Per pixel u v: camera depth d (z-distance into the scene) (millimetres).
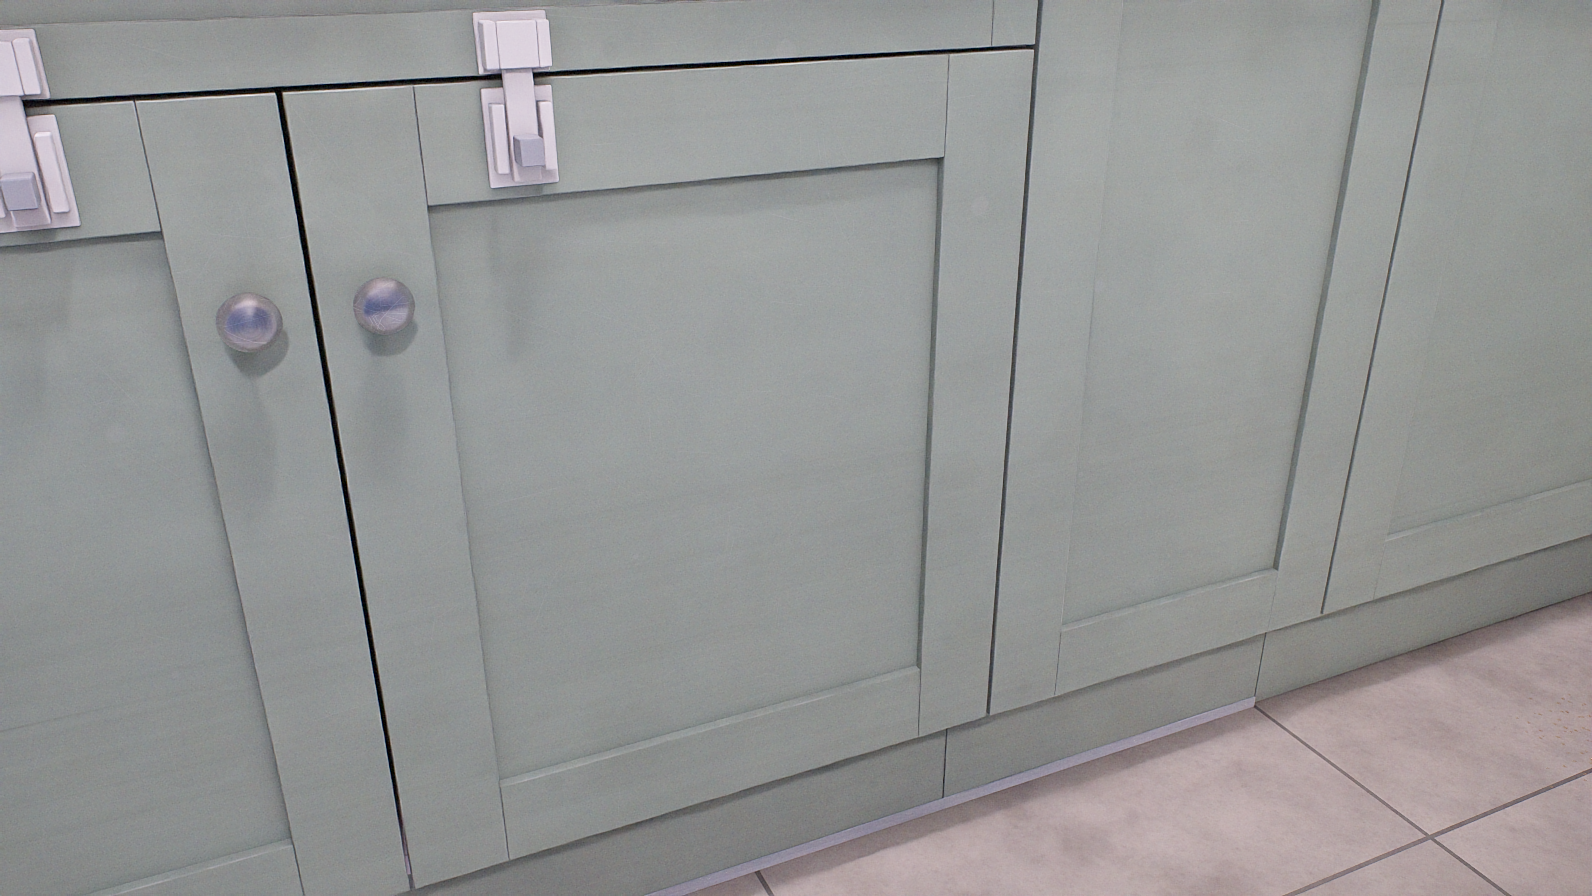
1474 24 1038
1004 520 1021
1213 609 1176
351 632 811
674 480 882
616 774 947
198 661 783
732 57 777
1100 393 1024
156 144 660
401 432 776
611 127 761
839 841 1167
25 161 628
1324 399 1132
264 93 674
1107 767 1270
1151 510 1101
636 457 862
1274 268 1055
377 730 846
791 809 1128
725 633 951
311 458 758
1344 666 1414
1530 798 1225
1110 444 1050
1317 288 1087
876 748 1054
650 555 896
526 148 714
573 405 827
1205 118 964
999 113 874
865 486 956
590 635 900
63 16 629
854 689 1019
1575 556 1537
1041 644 1093
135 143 656
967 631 1049
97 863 804
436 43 701
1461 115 1072
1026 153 897
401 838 888
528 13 713
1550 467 1341
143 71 646
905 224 885
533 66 712
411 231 733
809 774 1122
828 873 1132
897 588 1008
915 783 1185
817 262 866
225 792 824
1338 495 1192
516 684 889
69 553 726
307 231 709
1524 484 1332
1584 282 1246
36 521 712
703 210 815
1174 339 1037
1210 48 941
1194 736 1316
